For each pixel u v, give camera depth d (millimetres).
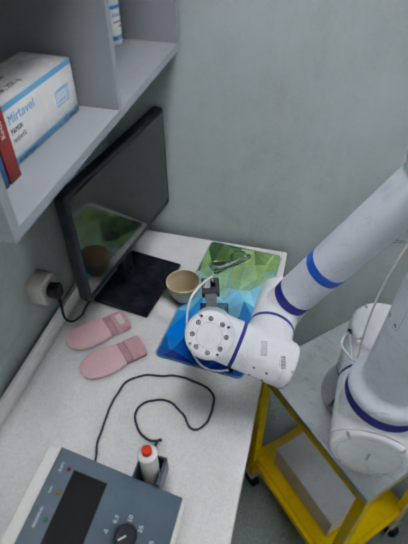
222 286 1476
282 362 939
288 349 953
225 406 1178
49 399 1191
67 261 1379
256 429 1547
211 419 1153
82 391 1207
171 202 1610
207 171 1493
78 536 870
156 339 1329
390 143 1292
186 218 1641
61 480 918
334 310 1766
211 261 1559
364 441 915
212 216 1608
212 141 1418
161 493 973
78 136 852
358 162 1351
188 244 1624
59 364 1267
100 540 881
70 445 1104
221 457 1085
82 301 1431
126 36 1222
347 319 1781
